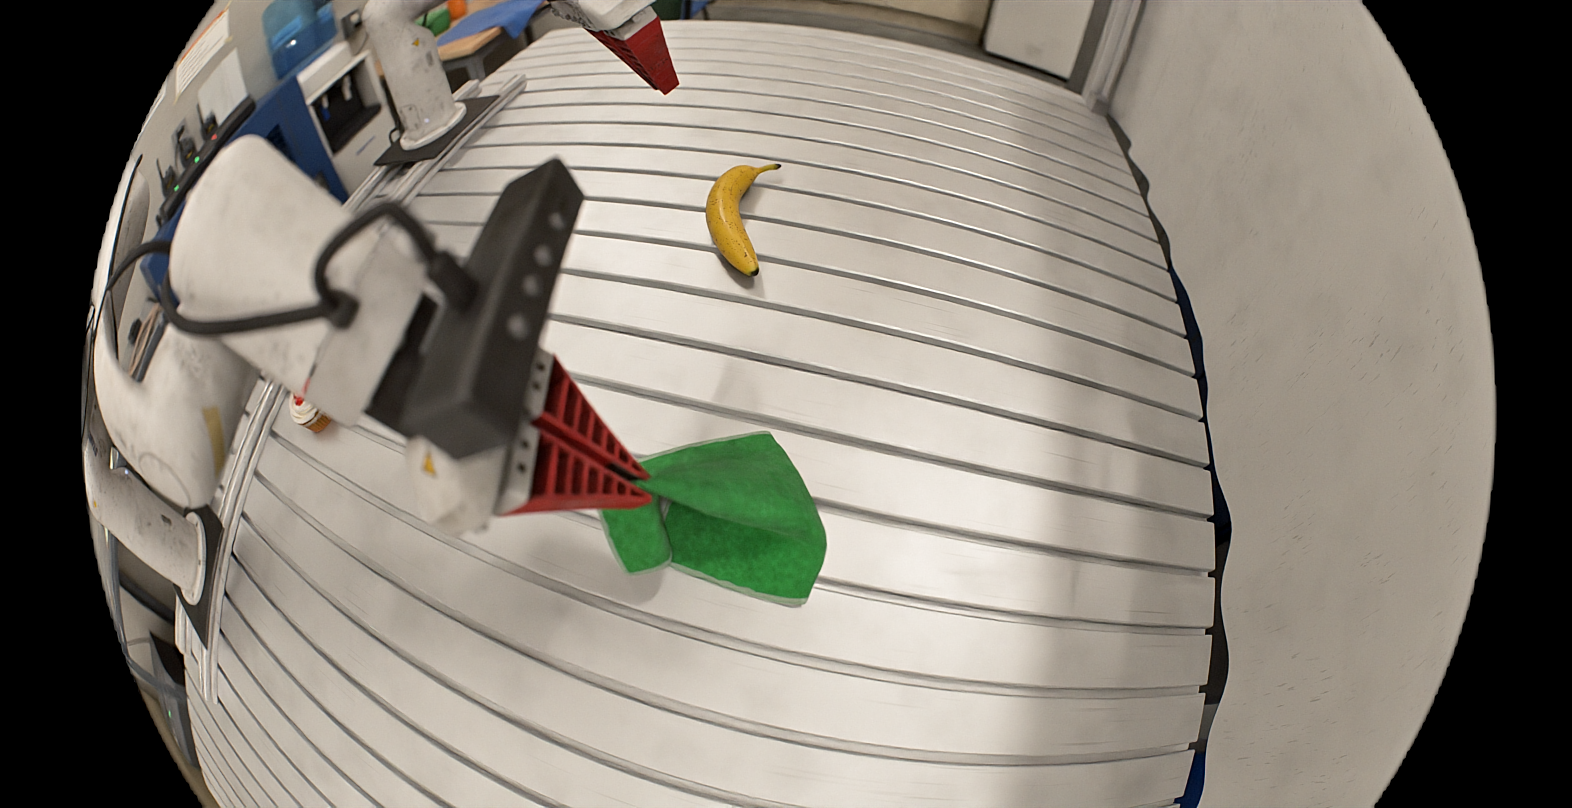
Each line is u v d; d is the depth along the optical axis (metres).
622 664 0.335
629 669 0.334
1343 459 0.230
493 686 0.316
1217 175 0.436
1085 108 0.773
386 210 0.105
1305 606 0.233
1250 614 0.305
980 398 0.448
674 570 0.371
